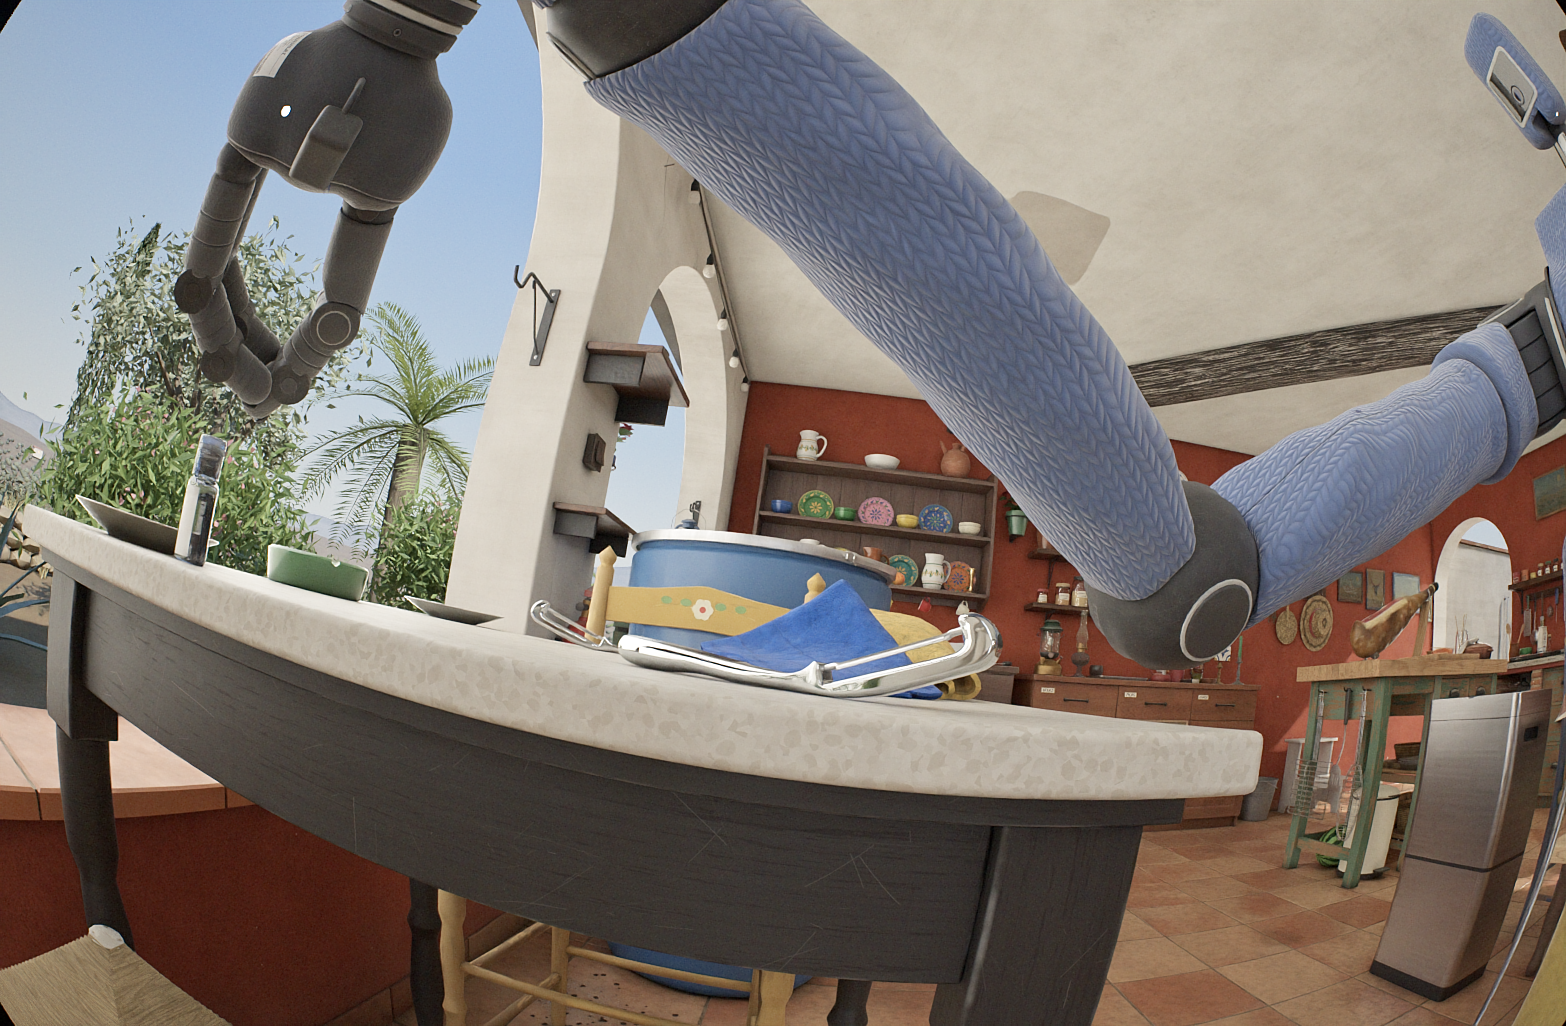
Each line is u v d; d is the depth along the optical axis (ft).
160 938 1.201
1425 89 3.197
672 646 1.153
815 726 0.646
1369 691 6.377
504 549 4.933
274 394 0.916
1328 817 10.109
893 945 0.717
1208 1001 3.665
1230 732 0.627
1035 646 12.894
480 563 4.919
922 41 5.320
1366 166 4.720
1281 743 12.073
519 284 4.683
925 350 0.959
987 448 1.070
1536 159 2.655
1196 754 0.617
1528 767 2.325
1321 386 9.688
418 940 2.447
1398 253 5.730
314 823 0.767
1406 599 7.556
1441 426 1.128
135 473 7.674
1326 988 3.197
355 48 0.595
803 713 0.651
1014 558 13.263
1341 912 4.816
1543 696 2.418
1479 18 0.696
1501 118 2.662
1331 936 4.251
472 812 0.769
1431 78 3.008
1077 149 6.330
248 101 0.561
